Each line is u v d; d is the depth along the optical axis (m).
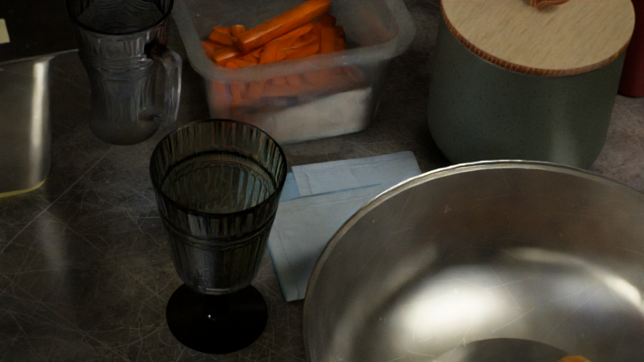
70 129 1.235
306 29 1.278
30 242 1.150
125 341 1.091
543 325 1.107
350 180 1.209
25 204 1.176
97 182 1.196
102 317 1.105
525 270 1.115
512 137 1.162
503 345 1.101
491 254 1.113
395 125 1.258
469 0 1.158
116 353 1.083
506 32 1.135
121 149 1.222
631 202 1.071
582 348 1.097
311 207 1.183
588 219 1.093
